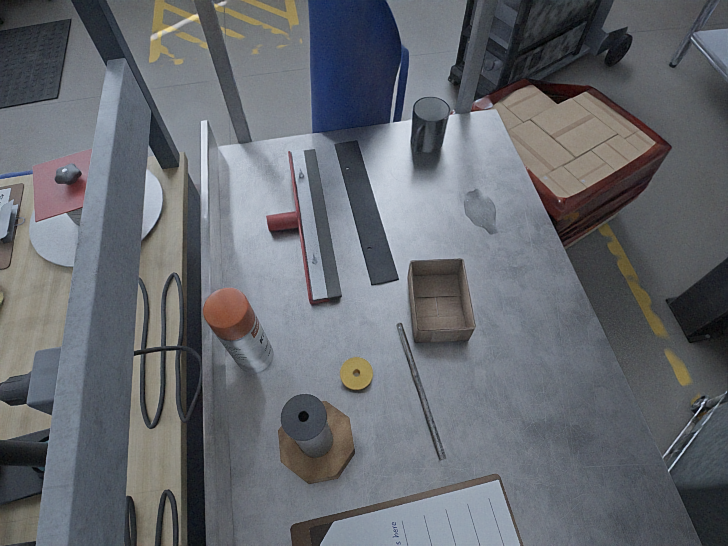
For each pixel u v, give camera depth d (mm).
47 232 927
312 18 855
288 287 874
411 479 703
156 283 879
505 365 794
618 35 2480
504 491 691
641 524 668
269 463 716
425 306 849
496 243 922
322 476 660
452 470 710
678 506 679
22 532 665
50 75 2589
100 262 583
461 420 748
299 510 682
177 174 1019
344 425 697
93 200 626
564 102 1783
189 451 792
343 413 706
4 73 2607
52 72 2601
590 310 846
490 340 818
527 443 729
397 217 956
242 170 1023
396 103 1210
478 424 744
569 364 794
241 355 710
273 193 989
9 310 851
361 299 860
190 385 859
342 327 832
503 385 777
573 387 774
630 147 1660
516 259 903
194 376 892
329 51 905
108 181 646
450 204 972
